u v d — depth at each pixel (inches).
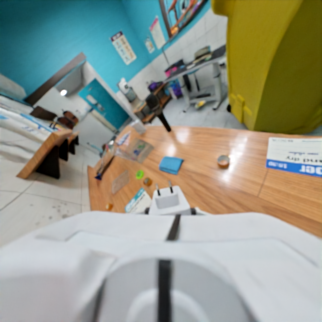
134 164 18.97
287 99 21.84
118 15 64.77
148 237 2.21
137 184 15.34
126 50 77.19
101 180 24.15
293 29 14.10
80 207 14.41
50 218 9.39
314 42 15.11
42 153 11.54
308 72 17.69
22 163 12.88
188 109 82.10
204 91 82.71
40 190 11.42
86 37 58.48
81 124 52.26
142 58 89.14
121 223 2.88
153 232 2.42
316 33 14.55
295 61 16.53
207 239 2.02
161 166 13.66
